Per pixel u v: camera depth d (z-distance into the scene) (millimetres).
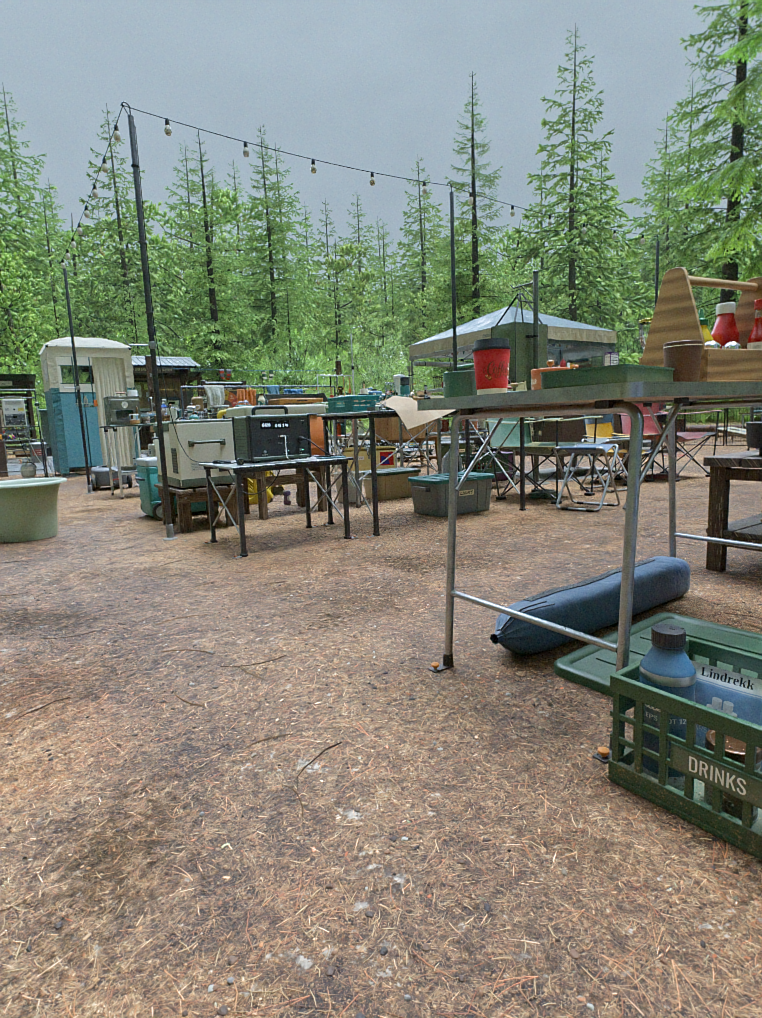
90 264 32349
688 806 911
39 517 3628
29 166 34944
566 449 3846
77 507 5137
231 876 844
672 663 953
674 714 912
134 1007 658
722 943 705
